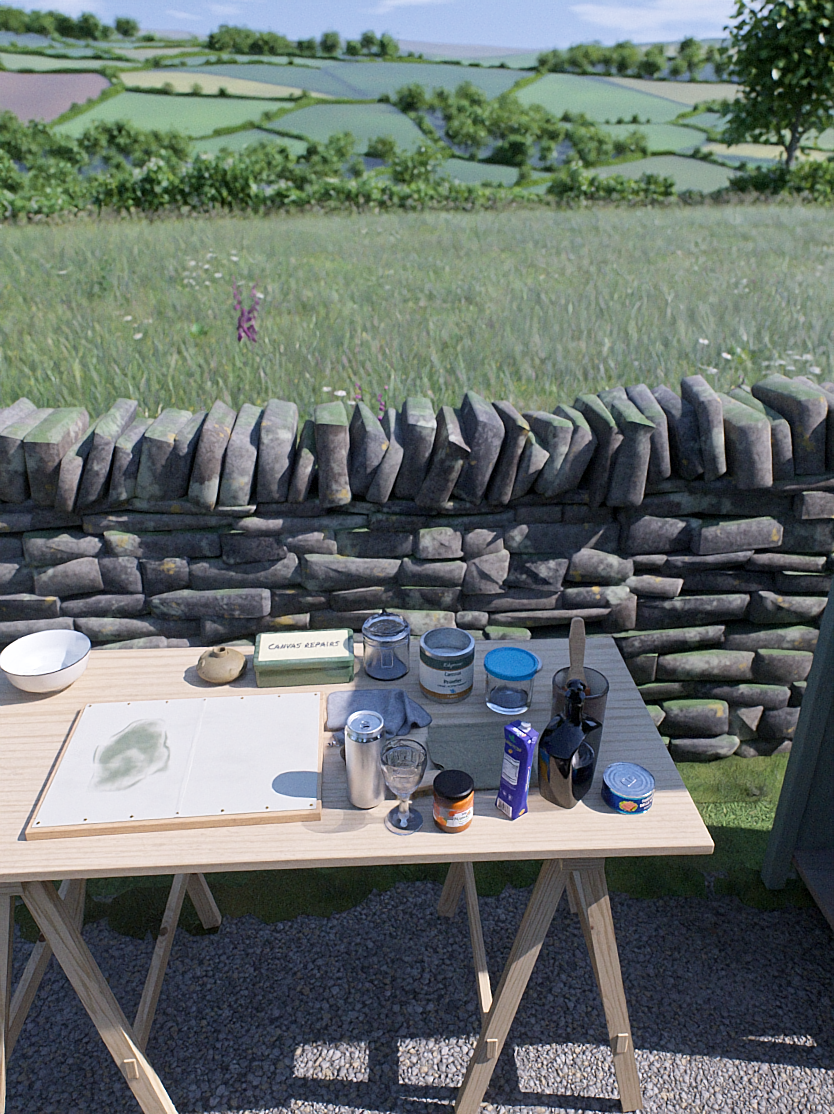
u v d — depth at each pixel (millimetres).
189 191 38728
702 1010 1943
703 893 2233
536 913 1481
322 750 1522
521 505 2435
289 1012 1929
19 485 2308
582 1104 1756
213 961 2045
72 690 1714
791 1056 1853
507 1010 1587
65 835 1353
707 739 2682
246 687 1724
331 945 2084
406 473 2341
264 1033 1885
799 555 2518
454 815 1346
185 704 1638
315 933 2115
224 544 2398
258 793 1417
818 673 1959
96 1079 1799
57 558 2379
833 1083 1805
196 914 2163
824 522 2488
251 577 2443
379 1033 1885
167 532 2412
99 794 1415
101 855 1324
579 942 2097
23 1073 1813
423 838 1356
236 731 1564
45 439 2245
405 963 2040
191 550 2420
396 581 2488
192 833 1365
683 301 11186
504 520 2433
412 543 2435
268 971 2021
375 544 2427
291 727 1575
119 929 2124
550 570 2475
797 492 2433
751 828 2449
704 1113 1745
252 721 1591
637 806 1399
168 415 2447
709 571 2522
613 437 2309
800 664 2610
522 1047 1859
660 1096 1773
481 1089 1684
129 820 1363
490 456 2330
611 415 2415
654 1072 1816
